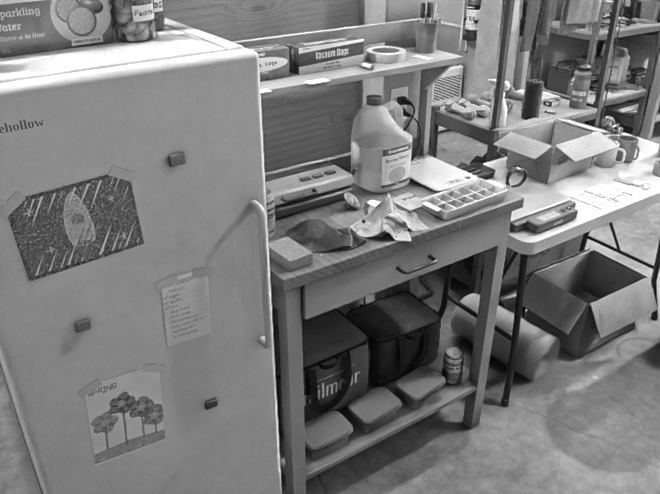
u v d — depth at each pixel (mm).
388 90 2032
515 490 2040
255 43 1670
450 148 4789
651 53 4453
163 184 1170
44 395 1205
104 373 1261
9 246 1056
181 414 1417
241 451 1576
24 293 1103
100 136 1069
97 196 1108
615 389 2456
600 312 2511
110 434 1328
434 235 1695
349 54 1745
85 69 1070
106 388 1277
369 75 1709
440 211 1723
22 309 1113
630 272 2738
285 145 2022
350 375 1984
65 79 1007
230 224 1289
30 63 1102
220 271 1321
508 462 2142
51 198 1064
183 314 1311
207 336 1371
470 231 1795
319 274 1516
